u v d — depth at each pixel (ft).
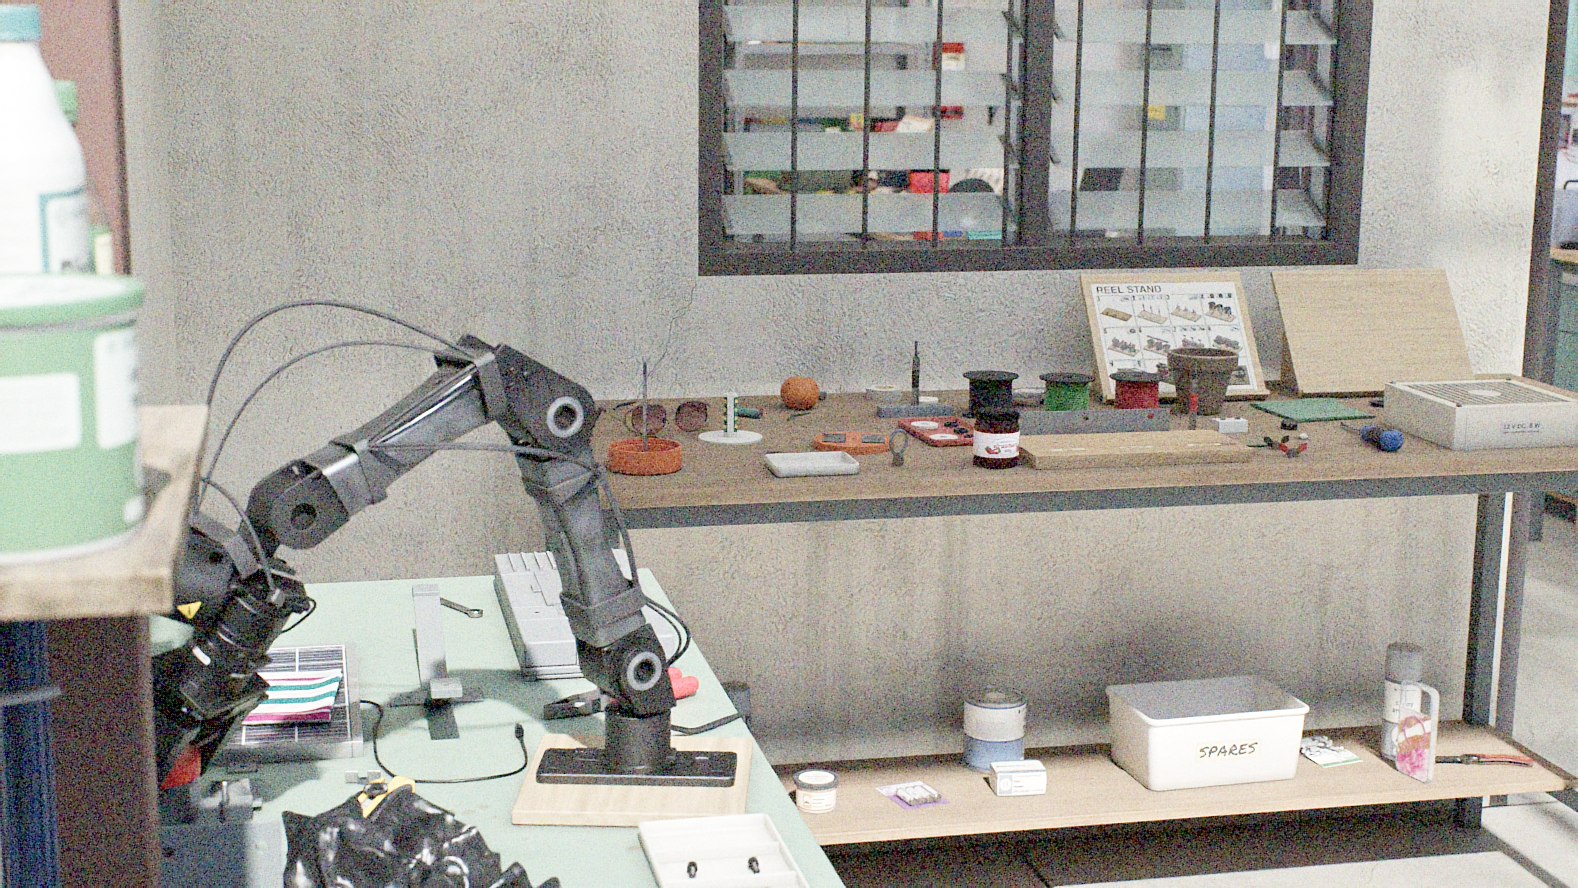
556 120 11.482
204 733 6.232
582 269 11.663
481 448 5.956
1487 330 12.872
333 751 7.042
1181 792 11.839
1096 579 12.644
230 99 11.113
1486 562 12.802
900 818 11.424
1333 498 10.386
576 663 7.911
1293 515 12.834
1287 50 29.963
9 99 3.638
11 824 4.110
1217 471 10.087
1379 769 12.225
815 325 11.995
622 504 9.515
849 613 12.361
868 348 12.085
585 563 6.468
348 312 11.444
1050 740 12.779
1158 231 31.273
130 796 4.907
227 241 11.244
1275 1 30.158
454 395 6.120
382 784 6.597
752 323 11.918
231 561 5.844
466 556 11.828
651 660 6.610
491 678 7.906
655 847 6.301
